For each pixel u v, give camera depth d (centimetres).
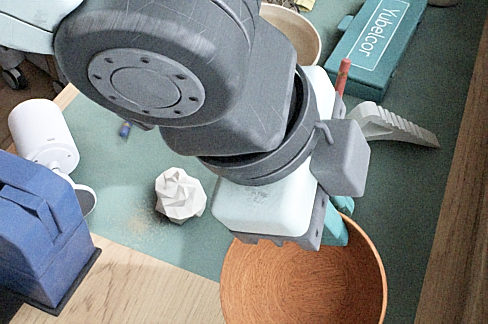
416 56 83.5
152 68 19.3
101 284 58.0
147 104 21.6
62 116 68.0
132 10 17.7
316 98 27.7
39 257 49.3
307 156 28.0
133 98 21.4
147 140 71.1
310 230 29.7
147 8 17.8
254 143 24.4
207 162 27.1
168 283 58.3
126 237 61.7
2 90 183.4
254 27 21.7
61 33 19.1
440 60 83.1
